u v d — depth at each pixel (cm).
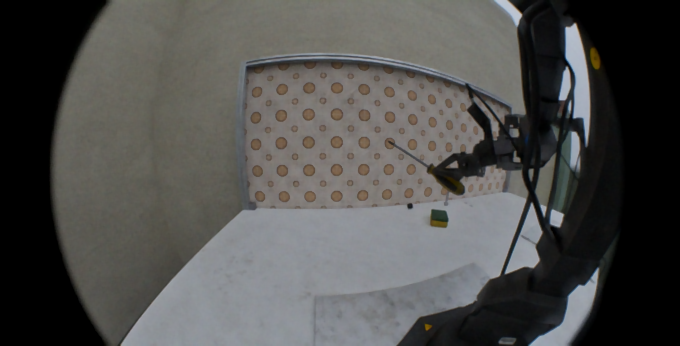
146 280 40.4
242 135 59.3
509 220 42.6
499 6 50.0
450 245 37.7
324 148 64.4
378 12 60.9
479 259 28.6
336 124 63.0
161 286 52.1
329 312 20.9
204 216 77.8
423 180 70.7
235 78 64.8
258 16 57.3
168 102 62.0
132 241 39.8
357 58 55.5
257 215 59.4
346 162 66.2
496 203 62.0
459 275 25.0
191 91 63.1
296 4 57.5
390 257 36.7
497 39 62.0
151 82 51.0
